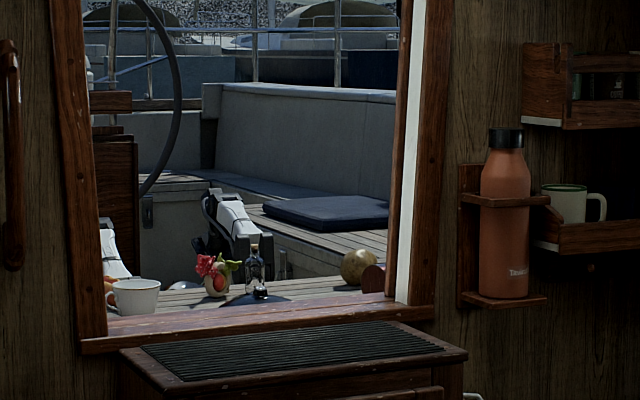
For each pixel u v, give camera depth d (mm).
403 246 2041
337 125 4219
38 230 1764
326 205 3517
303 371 1694
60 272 1785
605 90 2058
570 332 2173
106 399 1837
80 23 1741
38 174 1754
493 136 1980
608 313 2202
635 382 2247
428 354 1781
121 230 3695
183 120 4977
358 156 4096
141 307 2255
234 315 1952
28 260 1764
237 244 2973
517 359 2134
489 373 2113
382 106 3962
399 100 2050
